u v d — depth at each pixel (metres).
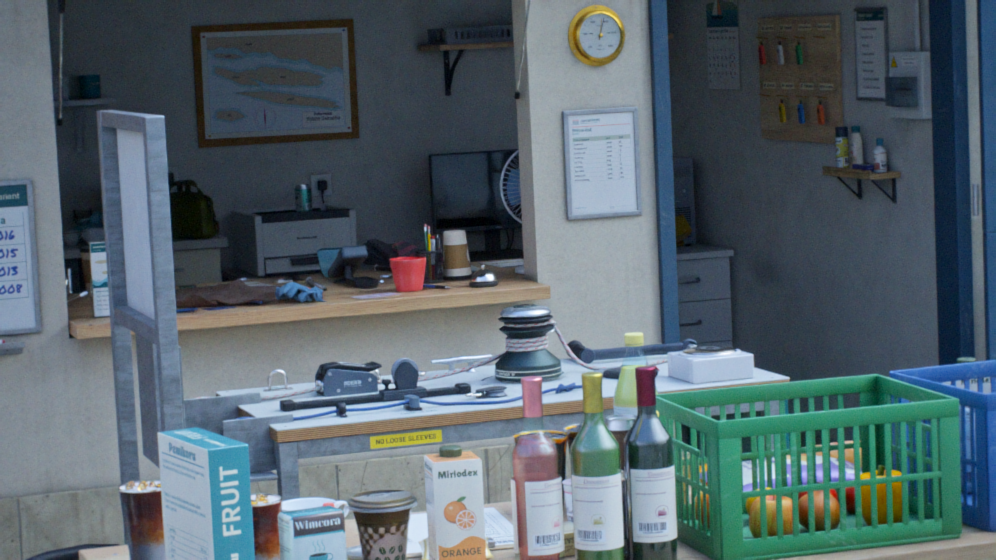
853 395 8.806
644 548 3.665
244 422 5.176
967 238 7.703
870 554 3.712
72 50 9.475
